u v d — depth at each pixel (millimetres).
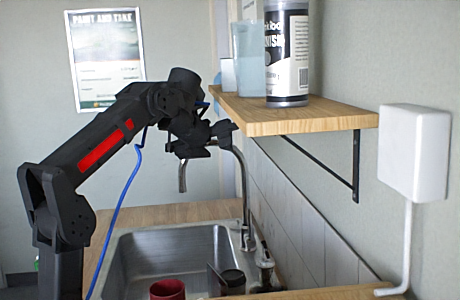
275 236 1278
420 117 413
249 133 556
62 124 2908
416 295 511
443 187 431
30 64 2805
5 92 2828
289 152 1067
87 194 3031
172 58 2880
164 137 2993
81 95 2870
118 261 1488
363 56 608
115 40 2814
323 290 518
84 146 663
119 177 3025
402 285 500
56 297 651
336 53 709
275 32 645
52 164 639
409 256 489
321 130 565
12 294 3023
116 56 2836
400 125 448
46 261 658
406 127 437
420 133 416
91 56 2821
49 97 2862
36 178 675
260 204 1498
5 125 2874
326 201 813
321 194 840
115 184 3034
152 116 770
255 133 557
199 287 1538
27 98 2850
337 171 743
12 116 2866
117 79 2869
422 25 457
